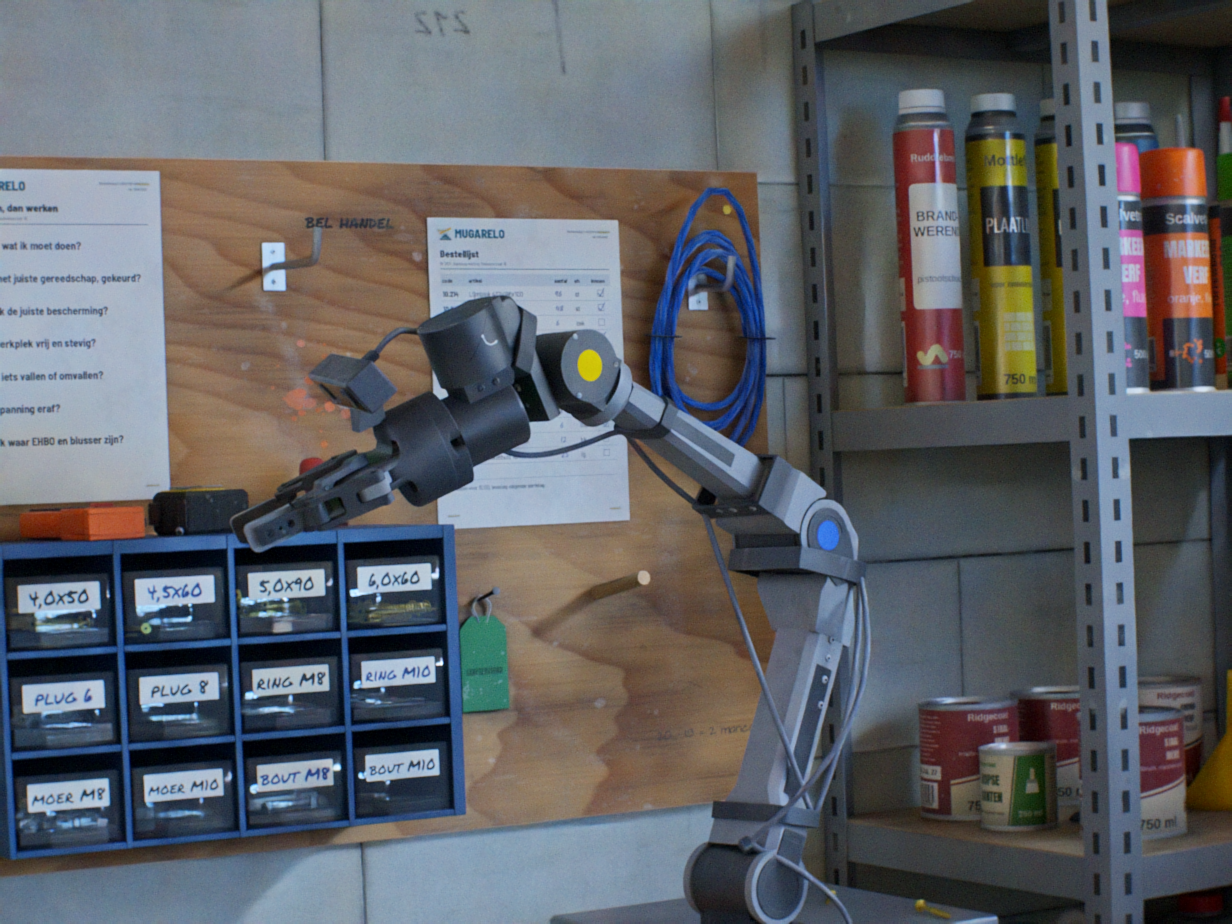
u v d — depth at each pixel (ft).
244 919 8.001
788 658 7.101
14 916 7.635
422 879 8.308
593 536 8.588
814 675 7.064
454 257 8.357
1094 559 7.832
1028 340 9.090
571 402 6.603
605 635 8.600
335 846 8.162
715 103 8.948
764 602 7.205
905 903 8.116
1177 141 9.647
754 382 8.830
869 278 9.244
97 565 7.292
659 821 8.750
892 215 9.303
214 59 8.038
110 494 7.761
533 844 8.511
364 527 7.675
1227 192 8.481
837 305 9.172
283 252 8.062
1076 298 7.867
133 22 7.908
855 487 9.189
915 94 8.947
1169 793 8.192
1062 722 9.075
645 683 8.670
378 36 8.317
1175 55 9.975
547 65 8.621
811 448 9.073
